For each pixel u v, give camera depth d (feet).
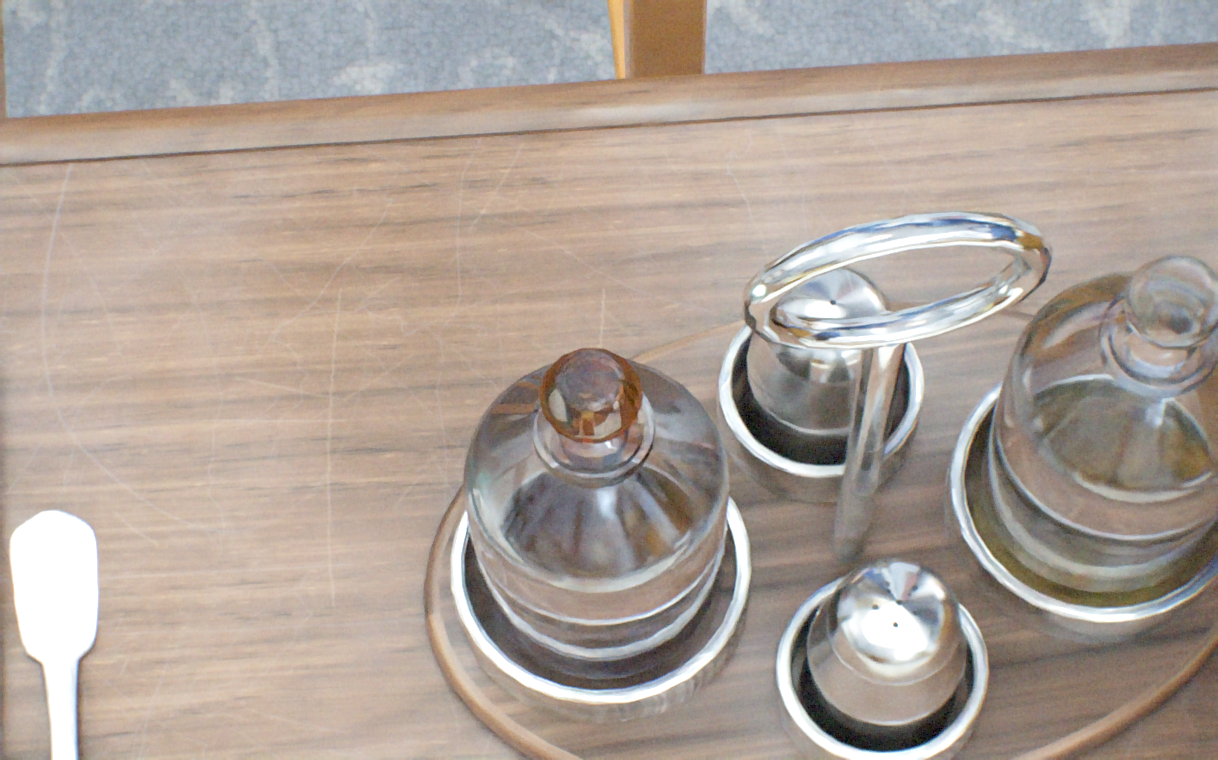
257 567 2.708
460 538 2.604
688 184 2.817
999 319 2.729
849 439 2.400
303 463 2.738
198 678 2.677
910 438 2.644
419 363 2.766
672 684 2.562
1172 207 2.802
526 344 2.770
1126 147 2.822
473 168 2.826
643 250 2.797
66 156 2.920
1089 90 2.924
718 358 2.721
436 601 2.655
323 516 2.722
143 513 2.726
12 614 2.698
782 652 2.568
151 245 2.807
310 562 2.709
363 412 2.752
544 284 2.788
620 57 4.799
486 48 5.542
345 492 2.729
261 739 2.659
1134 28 5.533
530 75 5.523
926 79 2.930
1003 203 2.806
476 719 2.662
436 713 2.664
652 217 2.807
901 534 2.667
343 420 2.750
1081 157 2.819
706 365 2.719
